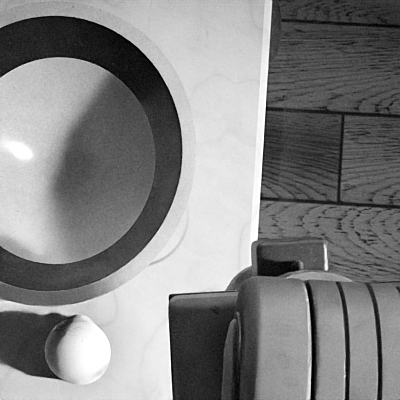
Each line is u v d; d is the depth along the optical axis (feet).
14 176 2.590
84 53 2.509
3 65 2.514
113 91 2.535
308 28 5.743
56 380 2.614
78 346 2.475
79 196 2.611
